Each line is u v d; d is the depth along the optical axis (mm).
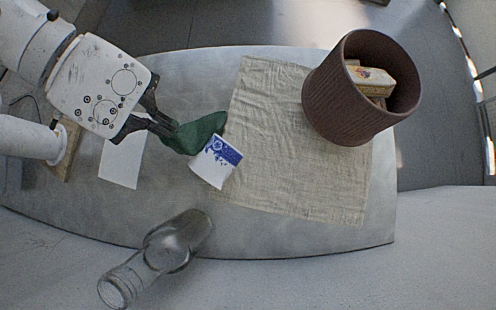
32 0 64
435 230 366
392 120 223
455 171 1247
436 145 1276
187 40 1378
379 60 291
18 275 119
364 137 311
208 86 401
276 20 1400
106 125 177
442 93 1339
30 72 91
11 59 70
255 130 389
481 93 1360
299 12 1415
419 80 221
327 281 259
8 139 197
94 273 223
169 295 218
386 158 383
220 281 275
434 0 1501
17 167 379
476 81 1379
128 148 384
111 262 278
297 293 235
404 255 289
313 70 371
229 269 321
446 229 348
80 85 138
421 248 295
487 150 1271
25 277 126
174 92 400
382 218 367
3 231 206
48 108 402
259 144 385
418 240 339
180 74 406
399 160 1262
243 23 1396
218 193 374
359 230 365
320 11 1421
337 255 357
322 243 362
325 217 368
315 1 1438
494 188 634
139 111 396
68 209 367
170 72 407
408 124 1296
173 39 1382
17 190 369
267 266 334
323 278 271
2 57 62
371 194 374
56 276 170
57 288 146
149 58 413
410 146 1275
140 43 1385
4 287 79
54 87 118
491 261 137
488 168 1245
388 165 381
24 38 70
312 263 334
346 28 1400
